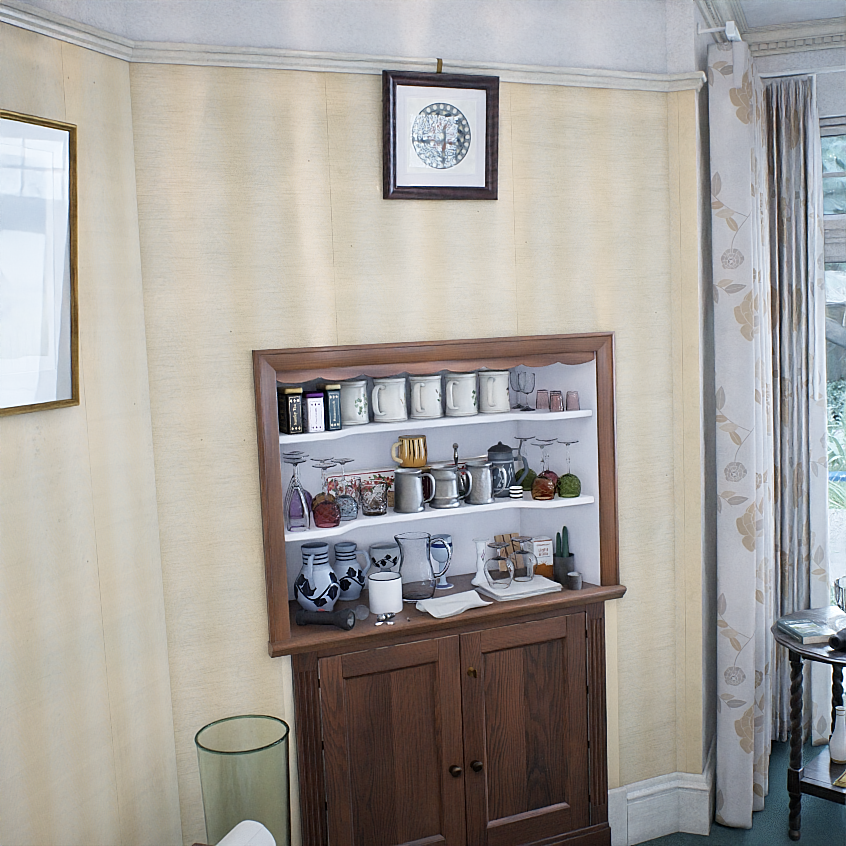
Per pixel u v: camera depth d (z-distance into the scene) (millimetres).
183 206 2477
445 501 2926
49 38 2153
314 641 2648
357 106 2629
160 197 2454
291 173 2576
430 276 2749
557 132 2865
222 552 2586
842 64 3605
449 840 2891
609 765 3116
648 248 3016
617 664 3096
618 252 2976
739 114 2999
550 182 2869
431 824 2877
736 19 3467
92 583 2292
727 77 2995
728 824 3197
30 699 2112
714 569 3453
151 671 2490
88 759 2277
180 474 2528
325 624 2736
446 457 3187
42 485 2146
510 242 2835
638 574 3098
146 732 2471
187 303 2500
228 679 2619
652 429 3074
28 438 2108
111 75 2342
